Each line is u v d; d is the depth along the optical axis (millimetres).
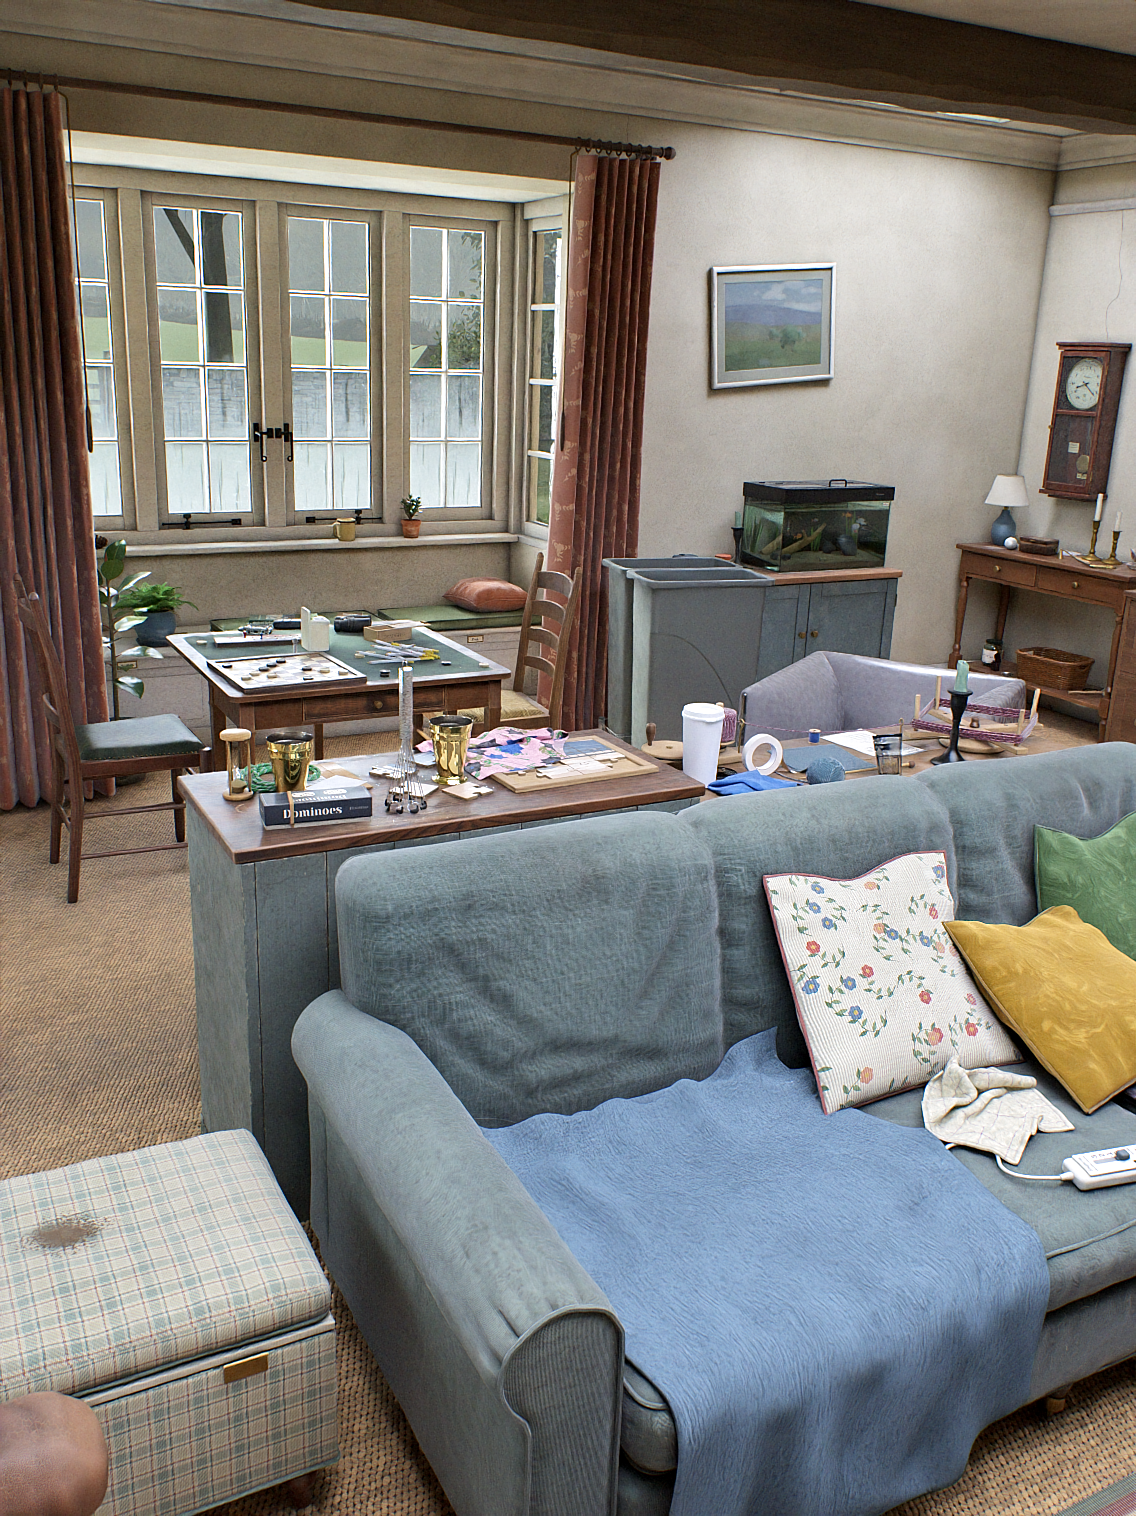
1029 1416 2163
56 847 4265
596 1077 2252
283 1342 1812
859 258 5923
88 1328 1714
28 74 4142
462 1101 2151
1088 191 6173
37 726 4732
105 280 5346
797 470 6079
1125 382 6105
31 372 4405
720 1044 2375
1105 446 6176
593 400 5357
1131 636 5633
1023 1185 2043
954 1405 1842
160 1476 1774
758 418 5901
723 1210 1952
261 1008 2286
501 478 6339
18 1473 1261
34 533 4520
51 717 3915
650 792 2556
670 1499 1672
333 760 2678
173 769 4416
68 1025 3281
